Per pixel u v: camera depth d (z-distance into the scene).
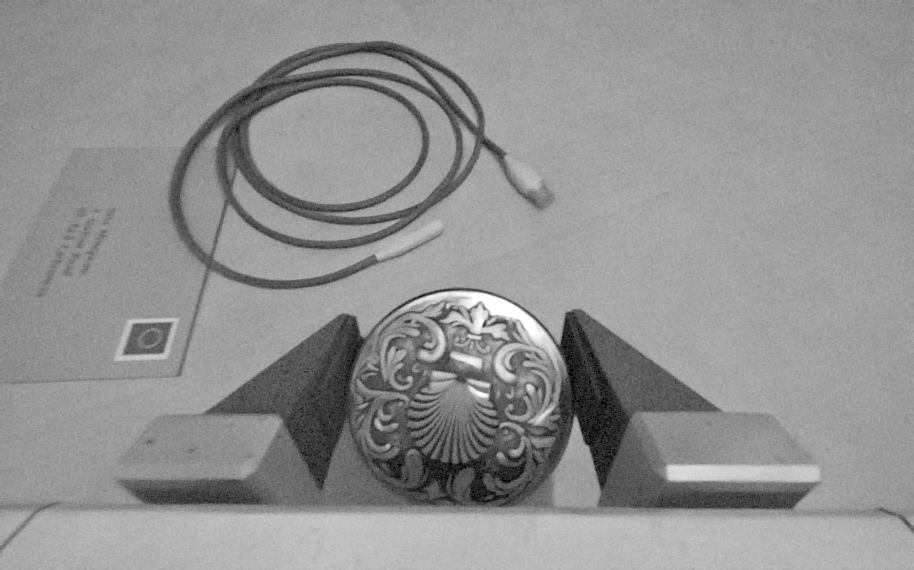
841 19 0.332
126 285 0.197
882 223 0.235
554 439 0.086
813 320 0.204
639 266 0.216
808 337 0.200
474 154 0.238
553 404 0.086
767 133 0.266
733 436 0.054
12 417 0.170
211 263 0.199
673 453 0.052
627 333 0.198
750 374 0.190
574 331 0.089
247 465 0.054
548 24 0.315
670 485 0.051
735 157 0.255
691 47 0.307
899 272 0.219
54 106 0.255
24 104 0.255
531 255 0.216
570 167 0.247
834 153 0.260
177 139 0.246
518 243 0.220
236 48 0.288
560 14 0.321
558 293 0.206
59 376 0.176
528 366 0.086
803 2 0.342
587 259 0.216
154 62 0.278
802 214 0.236
